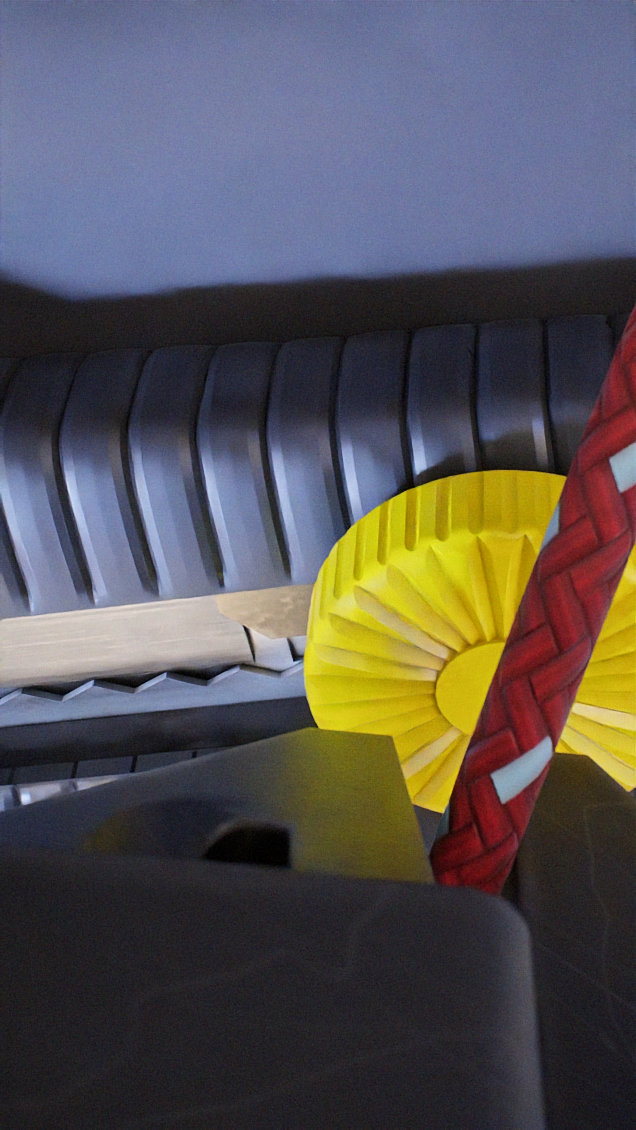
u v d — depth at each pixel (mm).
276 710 112
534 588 77
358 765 82
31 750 114
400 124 100
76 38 97
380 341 102
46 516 99
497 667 79
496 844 80
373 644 94
